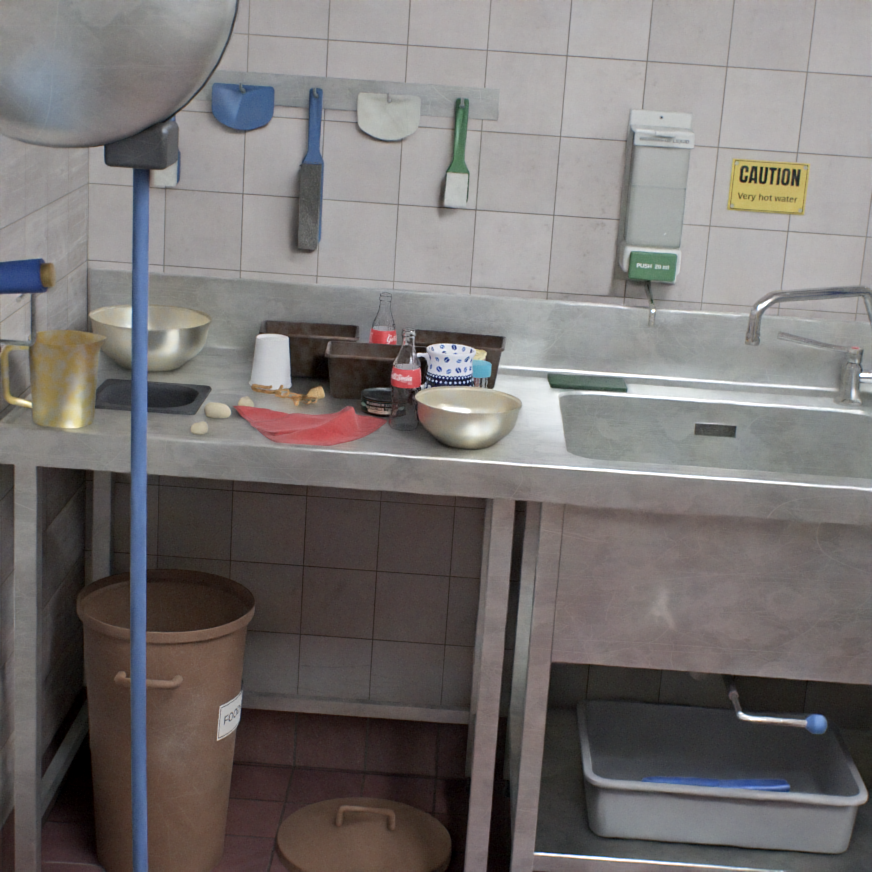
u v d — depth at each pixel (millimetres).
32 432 2731
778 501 2721
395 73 3250
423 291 3349
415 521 3487
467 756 3536
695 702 3573
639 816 2992
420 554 3506
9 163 2757
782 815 2981
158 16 2030
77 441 2732
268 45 3244
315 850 3241
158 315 3330
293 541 3507
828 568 2790
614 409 3273
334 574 3523
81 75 2052
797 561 2788
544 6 3208
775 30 3206
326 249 3344
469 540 3494
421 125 3274
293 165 3303
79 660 3555
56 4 2030
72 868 3182
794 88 3233
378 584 3526
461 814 3483
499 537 2795
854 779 3035
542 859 2950
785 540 2779
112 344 3144
